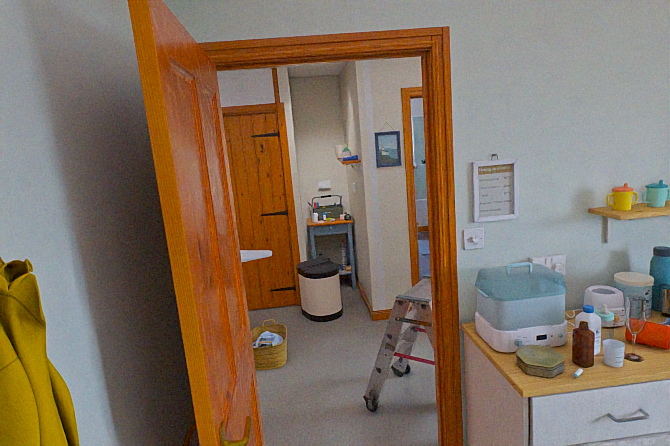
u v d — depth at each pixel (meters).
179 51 0.982
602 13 1.686
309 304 4.079
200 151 1.159
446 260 1.796
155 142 0.807
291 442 2.456
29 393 0.548
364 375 3.083
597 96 1.744
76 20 0.995
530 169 1.773
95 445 0.893
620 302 1.673
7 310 0.540
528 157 1.763
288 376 3.156
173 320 1.463
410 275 3.953
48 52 0.865
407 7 1.615
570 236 1.843
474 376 1.770
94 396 0.908
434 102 1.675
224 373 1.175
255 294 4.450
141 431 1.122
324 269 4.034
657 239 1.883
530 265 1.619
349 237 4.736
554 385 1.351
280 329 3.597
